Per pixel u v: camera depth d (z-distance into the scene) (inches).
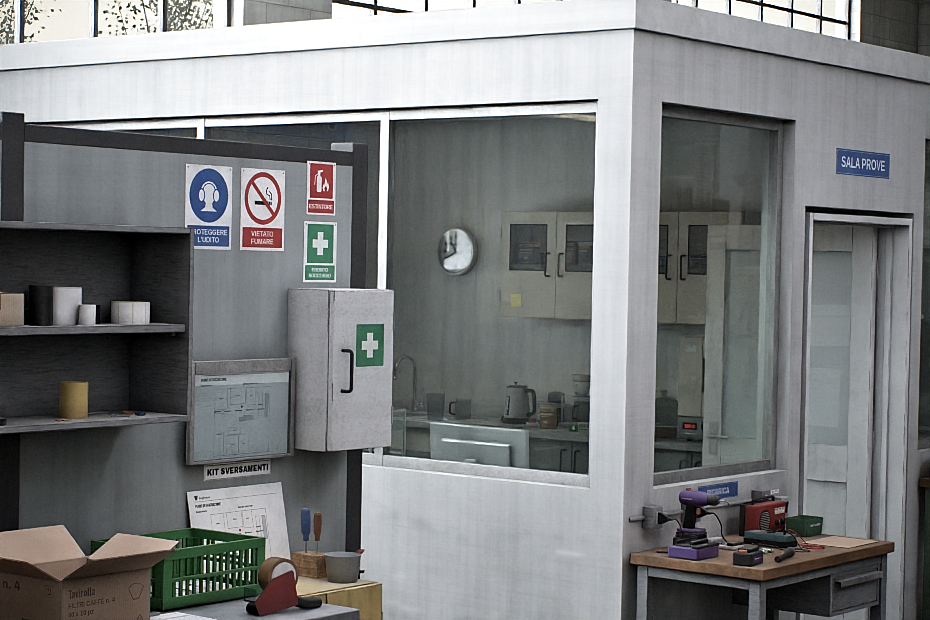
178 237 229.79
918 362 365.57
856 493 365.27
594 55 293.48
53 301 219.04
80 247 228.66
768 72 319.82
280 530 255.55
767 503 313.90
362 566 321.95
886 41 743.34
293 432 256.04
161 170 239.29
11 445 222.88
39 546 209.04
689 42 301.11
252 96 336.28
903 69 355.37
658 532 298.59
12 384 221.63
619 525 291.37
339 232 264.51
